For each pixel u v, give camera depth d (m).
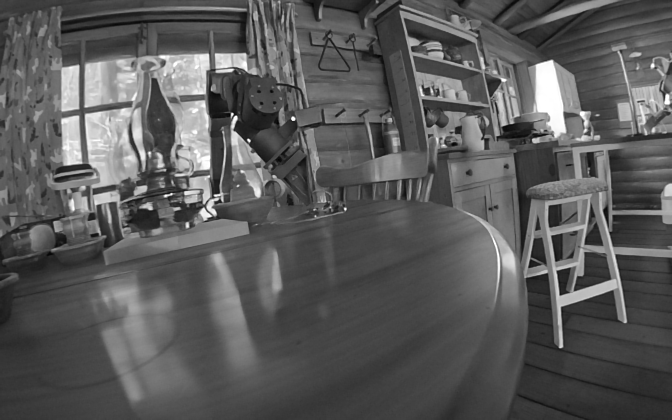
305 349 0.105
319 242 0.311
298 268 0.222
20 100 0.682
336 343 0.106
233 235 0.458
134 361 0.102
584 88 2.893
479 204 1.556
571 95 2.788
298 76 1.229
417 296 0.136
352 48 1.479
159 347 0.114
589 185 1.021
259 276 0.214
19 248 0.379
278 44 1.162
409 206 0.504
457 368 0.078
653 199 2.372
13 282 0.152
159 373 0.093
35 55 0.681
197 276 0.237
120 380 0.087
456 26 1.643
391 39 1.511
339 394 0.077
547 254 1.102
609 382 0.674
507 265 0.158
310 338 0.113
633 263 1.422
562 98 2.549
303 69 1.359
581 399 0.671
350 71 1.498
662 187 2.244
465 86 1.957
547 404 0.718
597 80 2.709
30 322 0.143
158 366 0.098
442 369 0.079
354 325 0.119
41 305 0.183
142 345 0.117
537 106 2.757
